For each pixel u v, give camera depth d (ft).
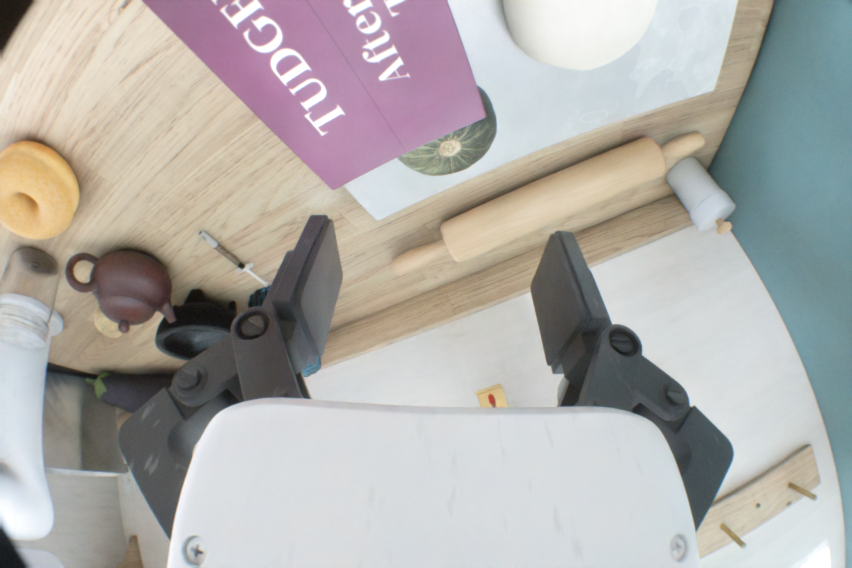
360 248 1.277
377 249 1.316
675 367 1.318
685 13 0.573
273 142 0.752
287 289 0.262
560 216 1.142
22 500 0.437
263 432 0.168
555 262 0.345
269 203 0.929
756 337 1.214
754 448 1.050
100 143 0.524
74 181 0.523
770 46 0.670
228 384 0.231
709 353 1.281
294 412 0.180
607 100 0.832
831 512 0.731
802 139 0.743
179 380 0.212
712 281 1.382
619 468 0.167
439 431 0.181
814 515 0.778
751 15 0.596
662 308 1.430
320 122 0.354
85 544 1.482
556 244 0.344
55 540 1.189
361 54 0.295
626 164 1.032
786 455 0.968
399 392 1.697
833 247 0.759
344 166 0.427
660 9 0.566
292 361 0.278
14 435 0.533
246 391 0.206
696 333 1.333
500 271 1.696
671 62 0.723
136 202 0.719
